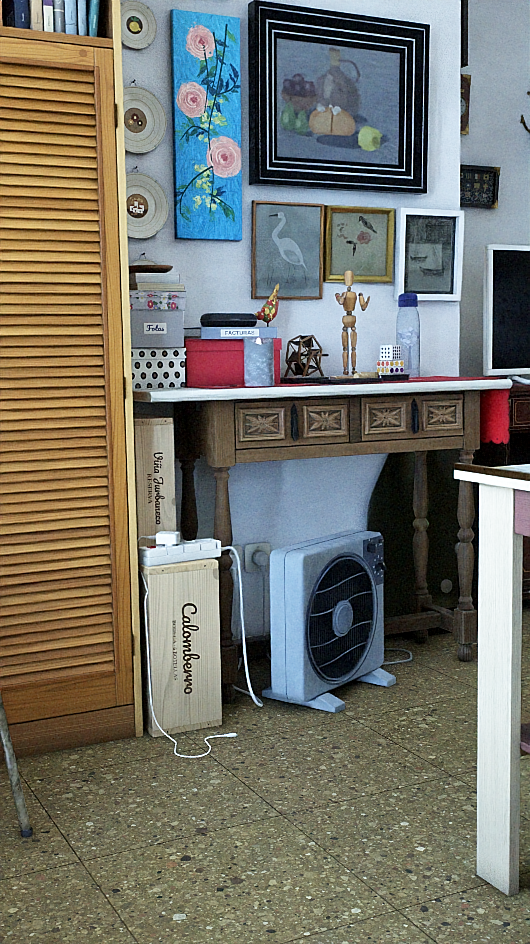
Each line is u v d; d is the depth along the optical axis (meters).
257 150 2.919
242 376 2.799
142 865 1.877
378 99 3.105
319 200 3.067
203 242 2.923
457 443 2.954
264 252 2.995
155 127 2.821
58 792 2.195
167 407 2.924
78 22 2.301
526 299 3.582
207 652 2.538
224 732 2.523
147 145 2.814
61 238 2.312
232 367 2.784
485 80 3.924
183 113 2.836
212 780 2.243
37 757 2.387
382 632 2.920
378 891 1.773
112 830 2.016
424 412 2.885
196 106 2.850
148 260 2.842
